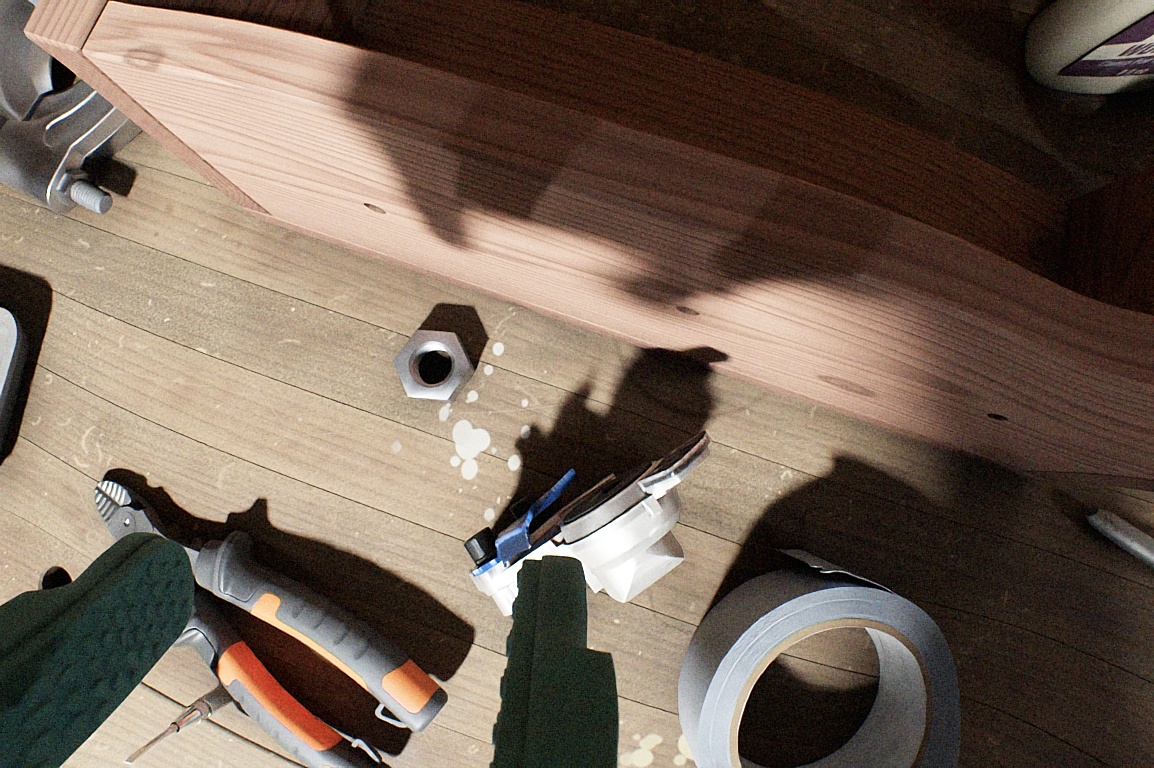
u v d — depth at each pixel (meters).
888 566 0.272
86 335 0.301
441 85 0.143
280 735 0.244
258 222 0.307
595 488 0.274
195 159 0.229
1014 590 0.266
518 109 0.142
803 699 0.264
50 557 0.283
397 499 0.284
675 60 0.294
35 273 0.307
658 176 0.138
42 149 0.287
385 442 0.288
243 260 0.304
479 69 0.296
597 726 0.070
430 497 0.283
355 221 0.241
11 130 0.290
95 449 0.291
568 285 0.224
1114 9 0.269
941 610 0.267
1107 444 0.176
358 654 0.249
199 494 0.287
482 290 0.287
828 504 0.277
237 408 0.292
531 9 0.301
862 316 0.155
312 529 0.283
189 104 0.169
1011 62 0.310
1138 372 0.128
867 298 0.143
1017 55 0.310
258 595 0.257
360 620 0.260
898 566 0.272
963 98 0.307
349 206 0.222
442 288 0.298
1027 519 0.272
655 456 0.283
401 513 0.282
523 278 0.237
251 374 0.295
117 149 0.312
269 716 0.246
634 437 0.285
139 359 0.298
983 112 0.305
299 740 0.243
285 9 0.240
